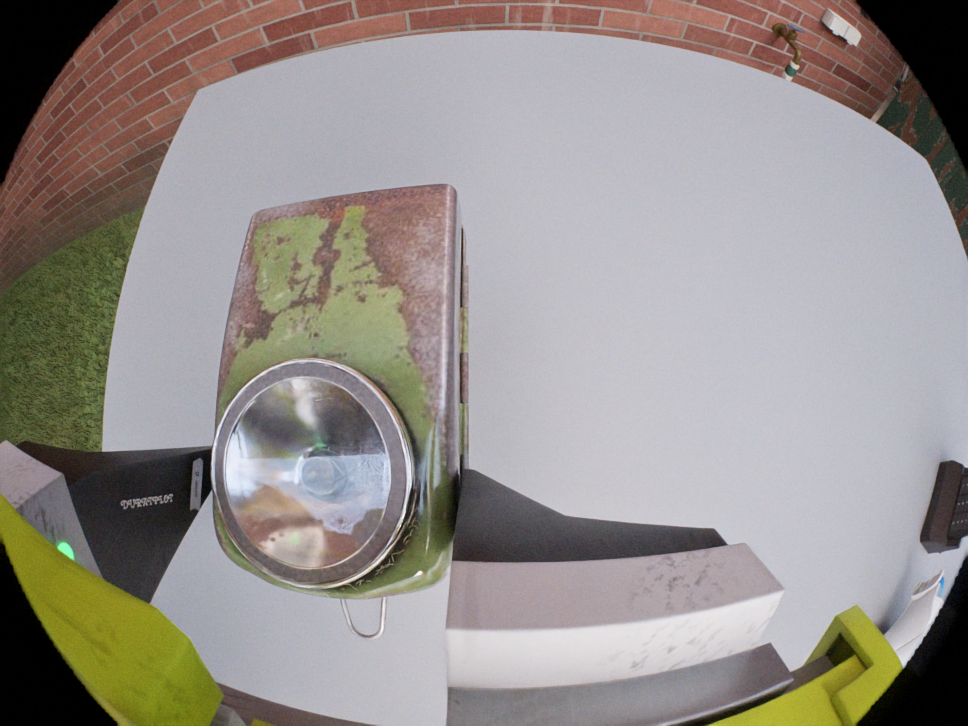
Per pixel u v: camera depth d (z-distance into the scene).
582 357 0.234
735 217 0.258
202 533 0.209
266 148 0.276
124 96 0.755
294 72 0.301
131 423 0.225
